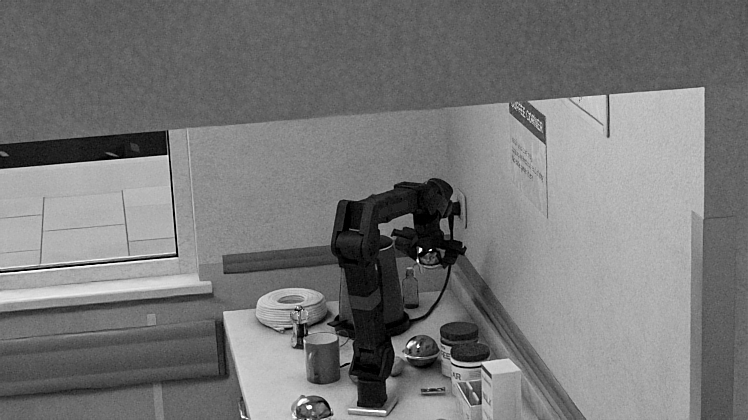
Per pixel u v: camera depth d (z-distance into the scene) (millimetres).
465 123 4186
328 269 4480
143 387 4480
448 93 1076
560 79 1086
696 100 2530
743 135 2521
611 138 2980
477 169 4096
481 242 4124
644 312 2877
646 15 1084
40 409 4450
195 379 4498
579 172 3205
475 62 1074
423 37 1064
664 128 2689
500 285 3958
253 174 4381
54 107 1038
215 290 4444
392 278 4132
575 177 3235
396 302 4146
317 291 4490
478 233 4149
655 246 2787
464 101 1079
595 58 1086
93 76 1037
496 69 1077
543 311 3574
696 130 2542
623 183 2933
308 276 4476
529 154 3567
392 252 4134
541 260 3553
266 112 1060
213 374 4480
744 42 1099
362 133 4400
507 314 3897
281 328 4192
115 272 4466
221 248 4418
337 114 1068
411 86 1071
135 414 4496
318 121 4373
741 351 2612
